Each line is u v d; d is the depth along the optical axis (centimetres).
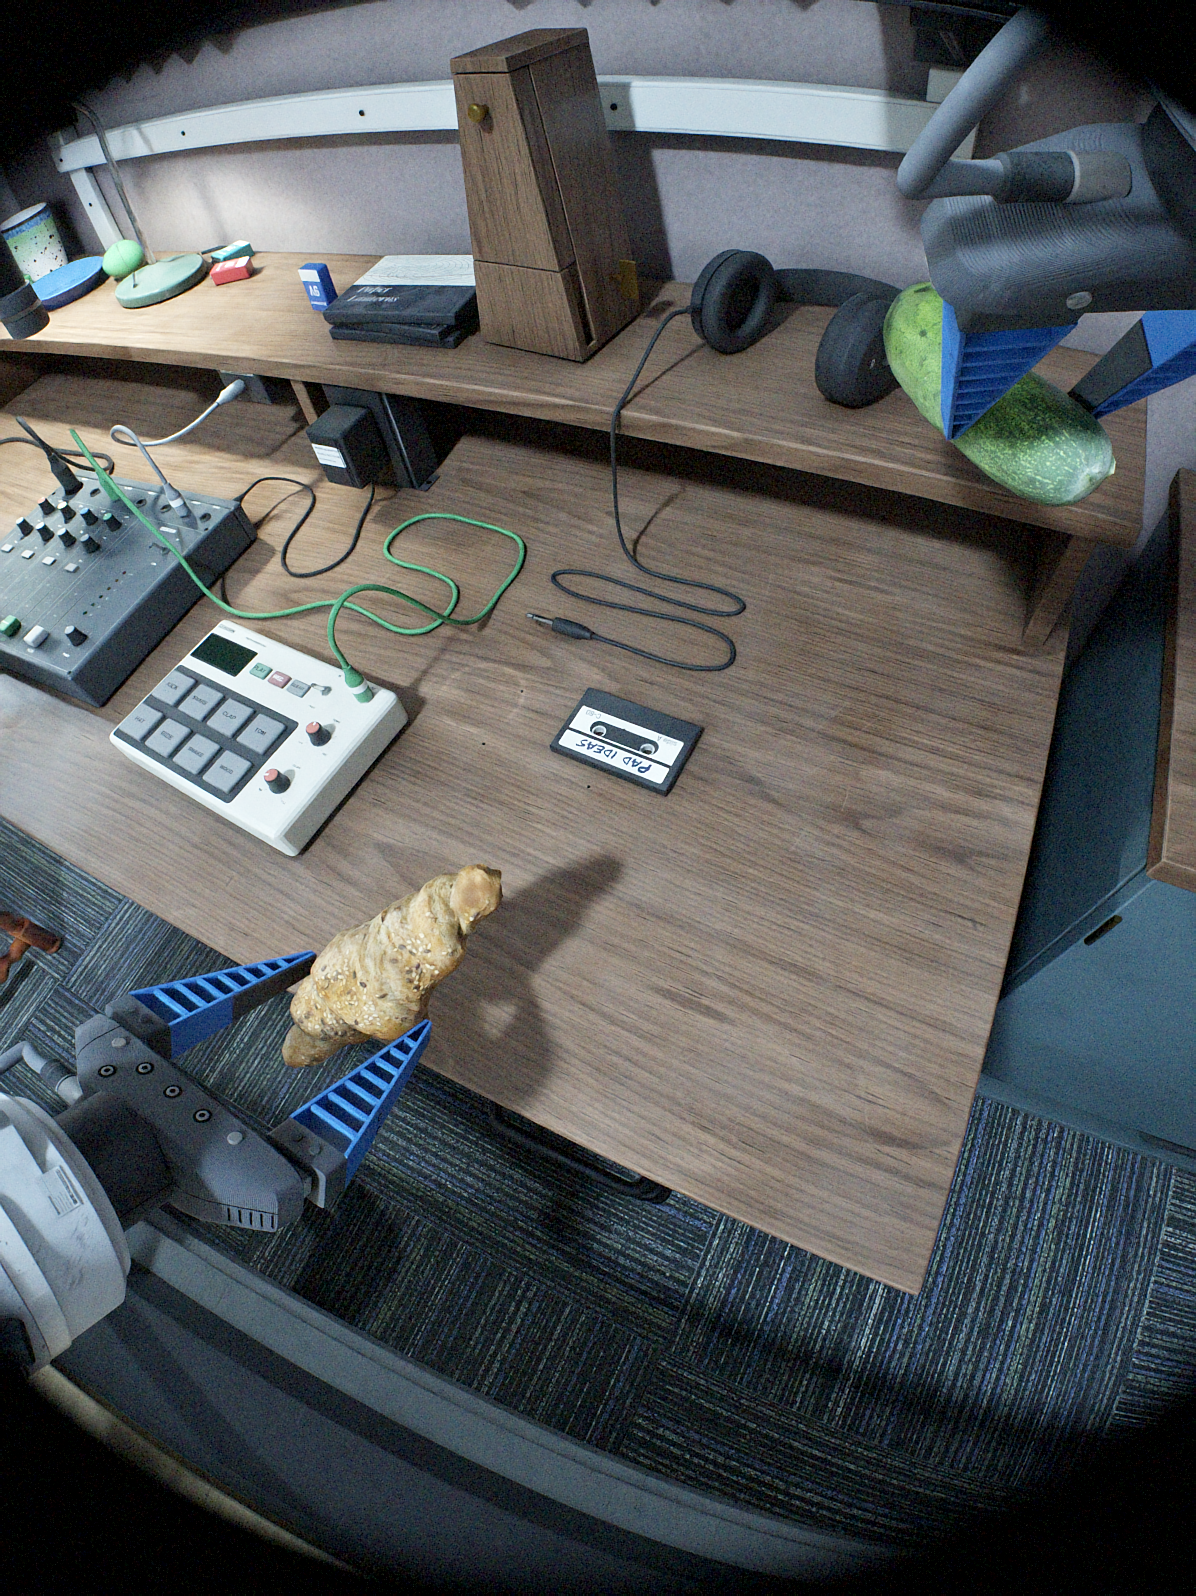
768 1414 87.8
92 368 104.6
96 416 95.6
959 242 15.2
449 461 80.0
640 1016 46.5
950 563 65.5
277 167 76.5
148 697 59.6
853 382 51.6
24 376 103.4
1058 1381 85.4
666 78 54.9
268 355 68.8
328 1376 82.0
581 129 51.5
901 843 51.3
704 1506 73.0
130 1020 32.3
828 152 55.9
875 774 54.5
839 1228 39.1
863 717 57.3
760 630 63.0
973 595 63.2
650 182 63.9
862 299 49.7
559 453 79.0
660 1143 42.4
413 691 62.6
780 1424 86.9
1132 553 72.7
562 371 61.5
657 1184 63.7
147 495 74.5
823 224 60.9
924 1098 42.4
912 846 51.1
